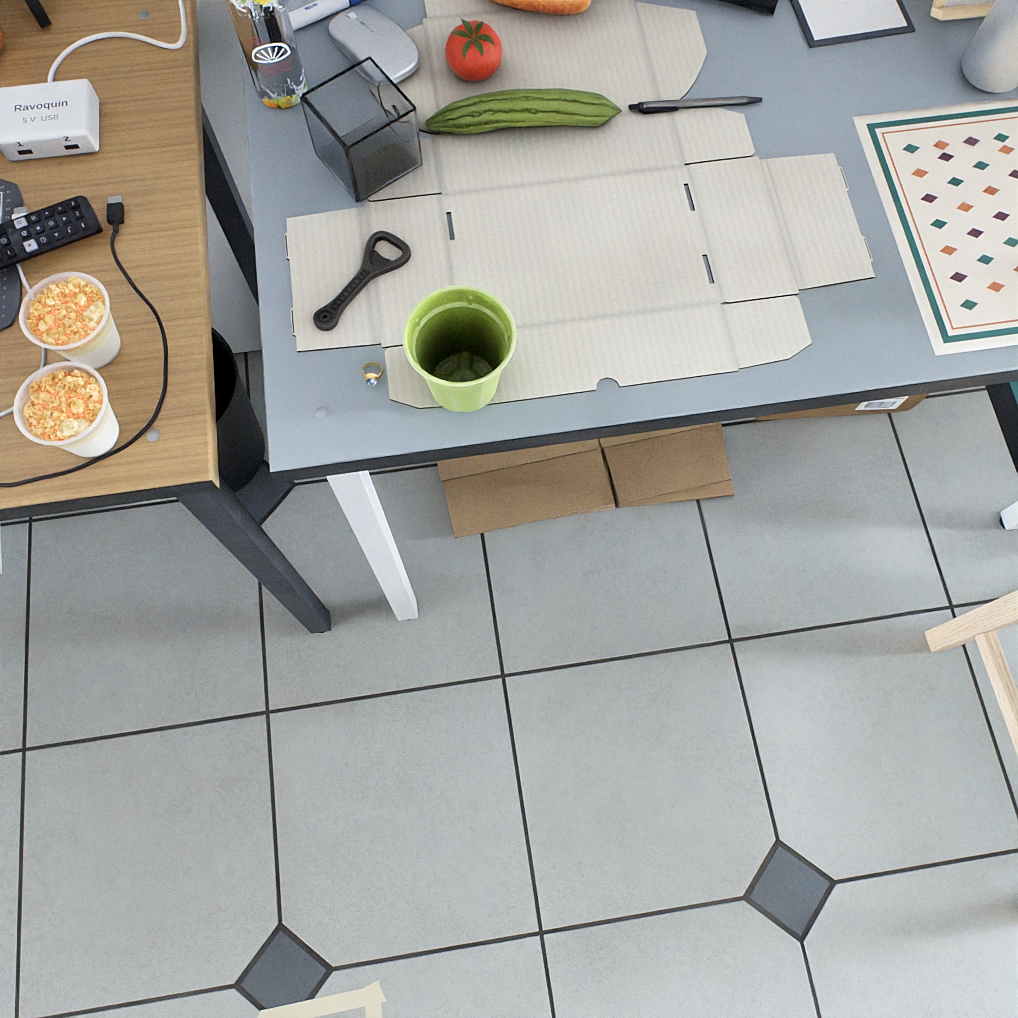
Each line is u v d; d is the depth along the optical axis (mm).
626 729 1497
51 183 885
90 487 779
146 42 947
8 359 819
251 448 1558
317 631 1521
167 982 1363
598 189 888
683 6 974
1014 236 879
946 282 860
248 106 920
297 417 804
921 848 1441
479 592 1573
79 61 937
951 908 1412
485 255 860
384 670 1525
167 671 1520
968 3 958
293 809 1448
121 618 1549
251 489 1631
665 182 892
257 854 1425
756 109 928
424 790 1461
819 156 905
